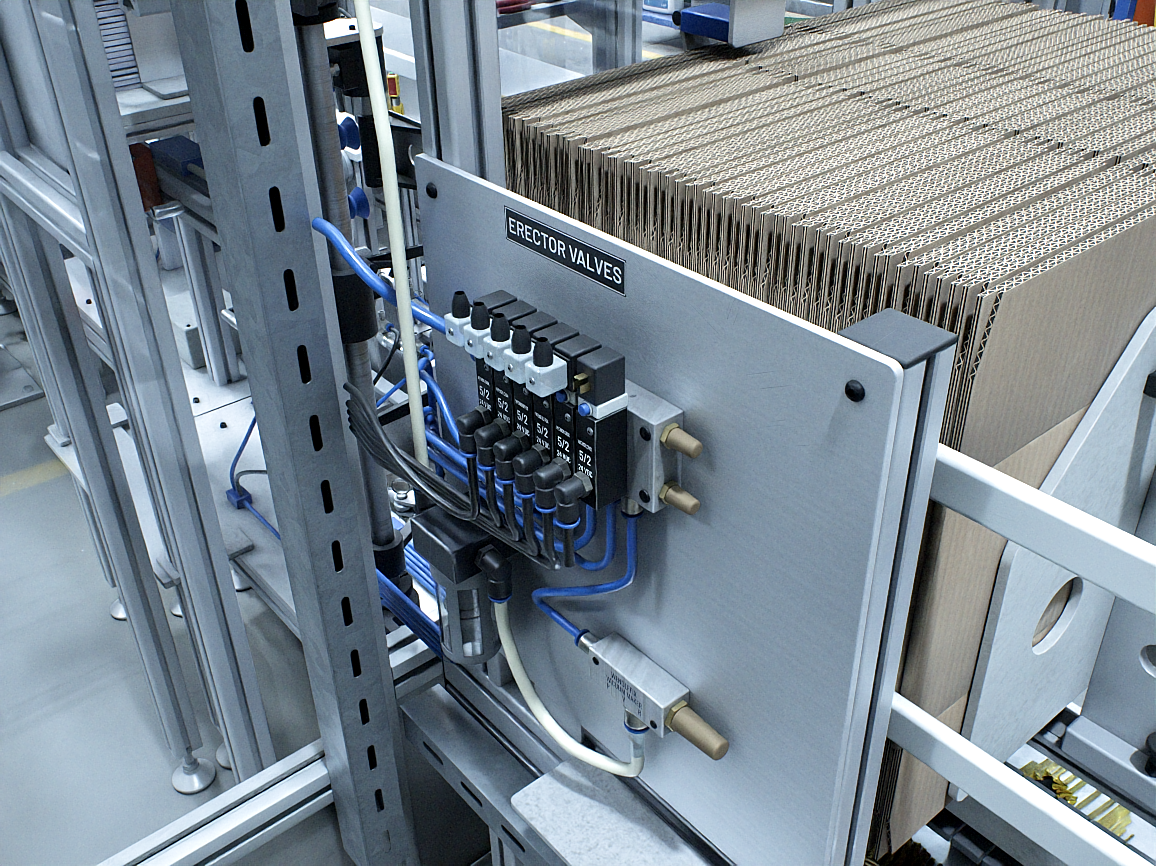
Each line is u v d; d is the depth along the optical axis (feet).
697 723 2.291
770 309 1.768
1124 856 1.914
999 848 2.802
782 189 2.200
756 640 2.102
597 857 2.603
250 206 2.463
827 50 3.067
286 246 2.559
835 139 2.417
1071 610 2.610
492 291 2.384
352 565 3.083
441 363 2.683
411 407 2.605
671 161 2.343
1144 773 2.799
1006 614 2.317
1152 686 2.760
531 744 3.134
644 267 1.962
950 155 2.313
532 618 2.798
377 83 2.244
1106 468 2.348
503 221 2.255
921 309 1.896
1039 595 2.399
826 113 2.587
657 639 2.374
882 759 2.393
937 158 2.300
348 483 2.957
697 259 2.286
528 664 2.912
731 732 2.281
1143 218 2.044
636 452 2.056
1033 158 2.314
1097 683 2.885
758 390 1.847
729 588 2.108
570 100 2.716
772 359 1.795
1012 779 2.054
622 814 2.702
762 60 2.988
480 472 2.586
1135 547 1.678
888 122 2.509
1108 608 2.754
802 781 2.151
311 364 2.731
